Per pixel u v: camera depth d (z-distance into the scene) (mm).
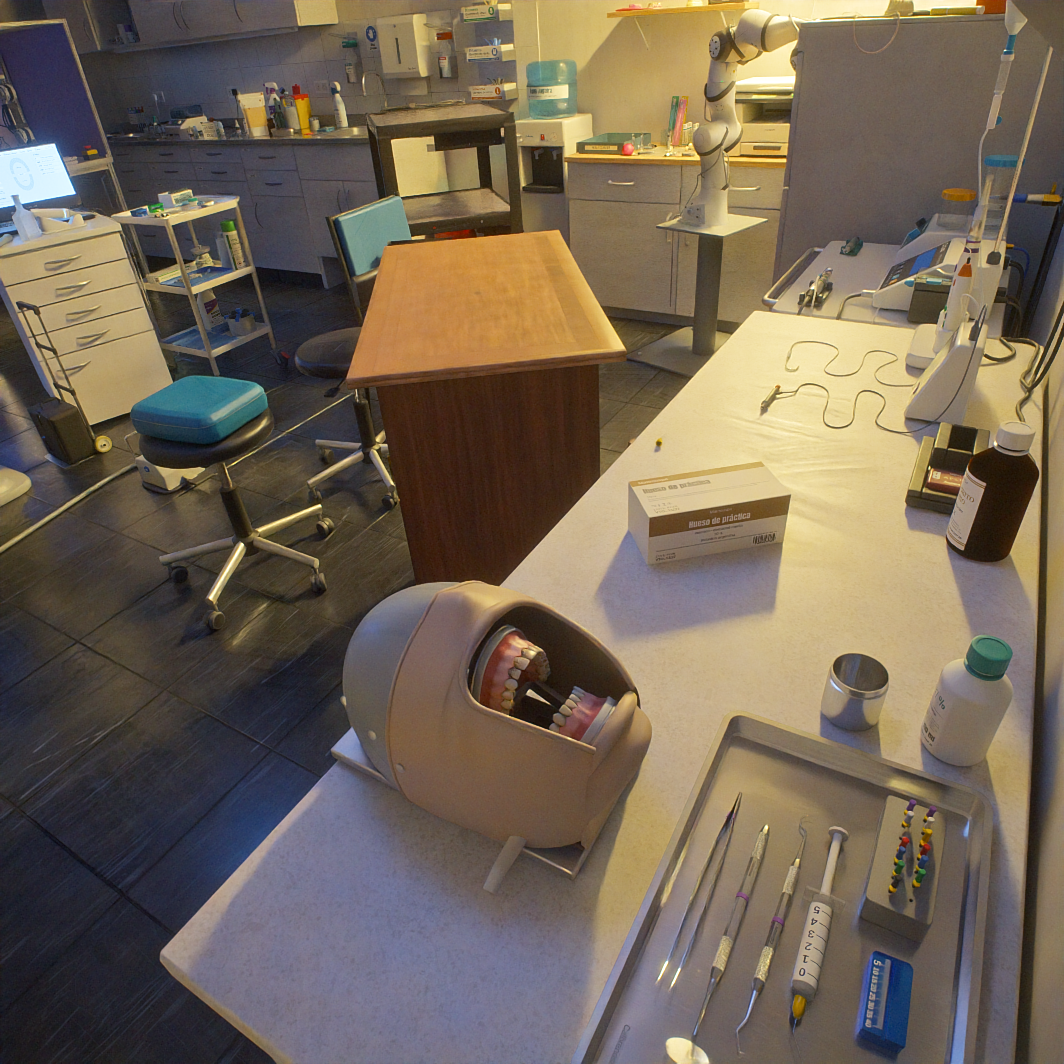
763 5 3200
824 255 1675
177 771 1646
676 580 722
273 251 4784
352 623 2026
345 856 502
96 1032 1204
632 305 3784
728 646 643
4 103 4134
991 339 1165
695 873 474
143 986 1263
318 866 497
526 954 440
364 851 504
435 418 1181
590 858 489
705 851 487
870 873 443
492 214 3127
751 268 3375
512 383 1159
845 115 1702
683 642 651
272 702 1803
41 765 1682
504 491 1273
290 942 455
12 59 4615
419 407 1167
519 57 3864
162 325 4360
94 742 1730
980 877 439
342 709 1770
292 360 3718
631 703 460
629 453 935
